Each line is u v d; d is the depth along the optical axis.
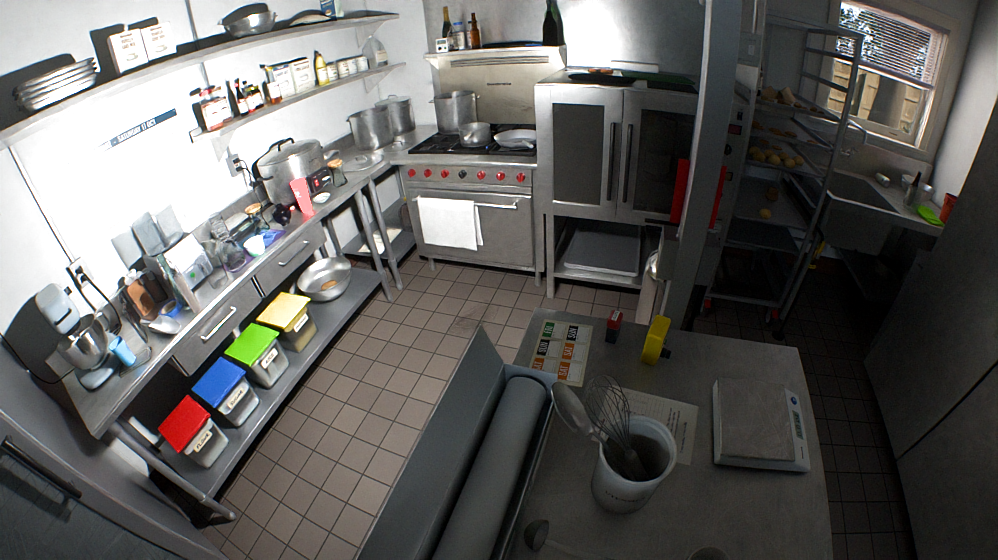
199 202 1.504
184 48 1.164
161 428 1.136
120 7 0.782
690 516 0.556
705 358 0.842
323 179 1.780
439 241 2.326
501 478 0.570
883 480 1.130
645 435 0.587
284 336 1.729
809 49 1.449
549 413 0.678
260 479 1.460
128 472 0.980
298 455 1.584
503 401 0.696
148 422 1.276
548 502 0.614
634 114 1.491
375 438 1.677
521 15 2.081
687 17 1.771
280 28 1.669
